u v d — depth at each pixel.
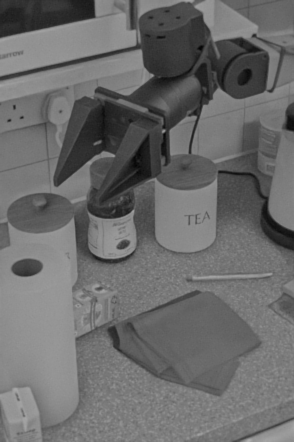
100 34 1.302
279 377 1.517
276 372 1.526
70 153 1.182
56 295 1.336
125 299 1.674
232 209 1.884
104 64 1.333
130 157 1.146
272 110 1.979
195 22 1.200
